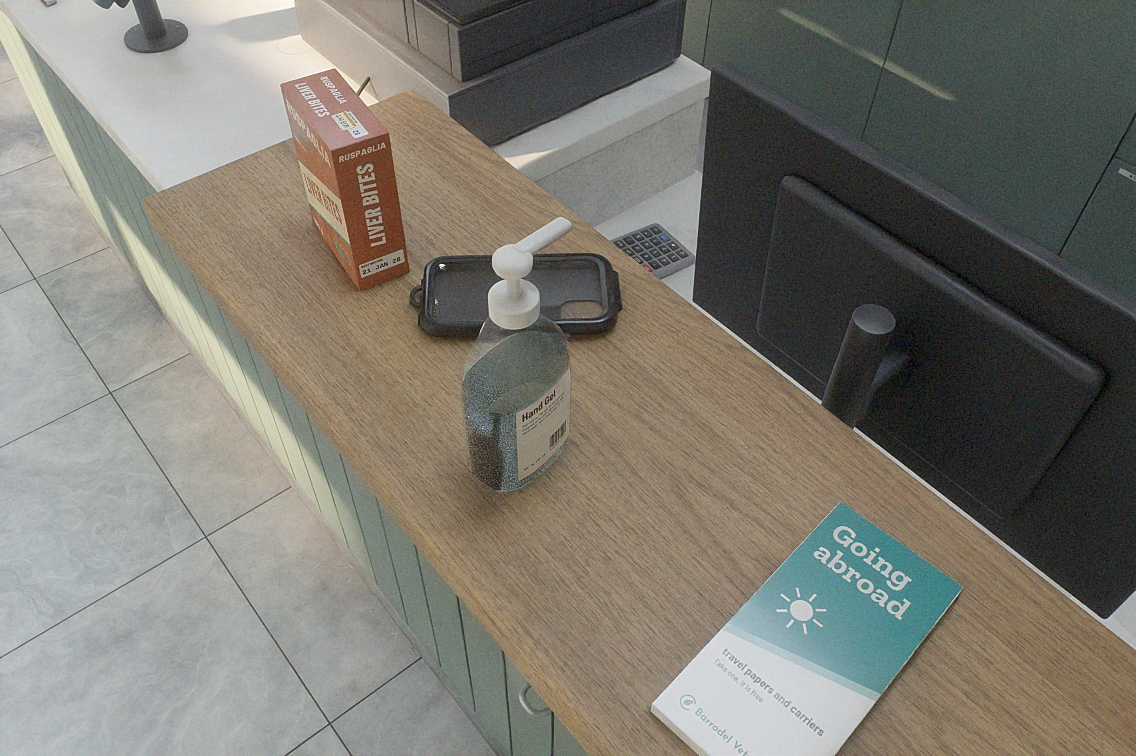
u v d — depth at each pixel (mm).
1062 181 2142
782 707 574
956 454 857
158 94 1347
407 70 1215
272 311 809
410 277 840
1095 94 1989
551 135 1295
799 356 969
